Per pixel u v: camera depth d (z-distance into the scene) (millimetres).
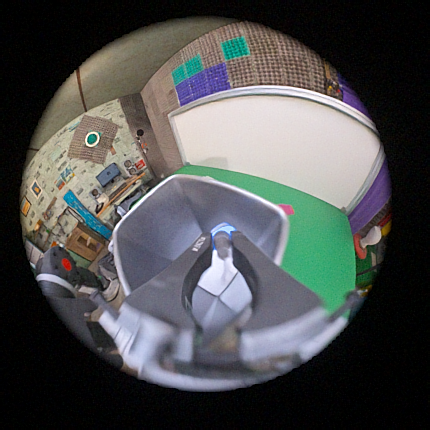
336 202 278
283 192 502
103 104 565
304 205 395
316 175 335
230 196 164
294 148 355
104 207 1044
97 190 1092
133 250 162
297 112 211
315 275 162
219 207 214
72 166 603
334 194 275
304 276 186
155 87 827
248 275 50
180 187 251
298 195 455
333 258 151
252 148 539
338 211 263
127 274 92
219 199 194
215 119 528
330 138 156
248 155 594
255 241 190
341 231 190
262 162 561
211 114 511
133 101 1004
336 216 255
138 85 699
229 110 429
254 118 388
